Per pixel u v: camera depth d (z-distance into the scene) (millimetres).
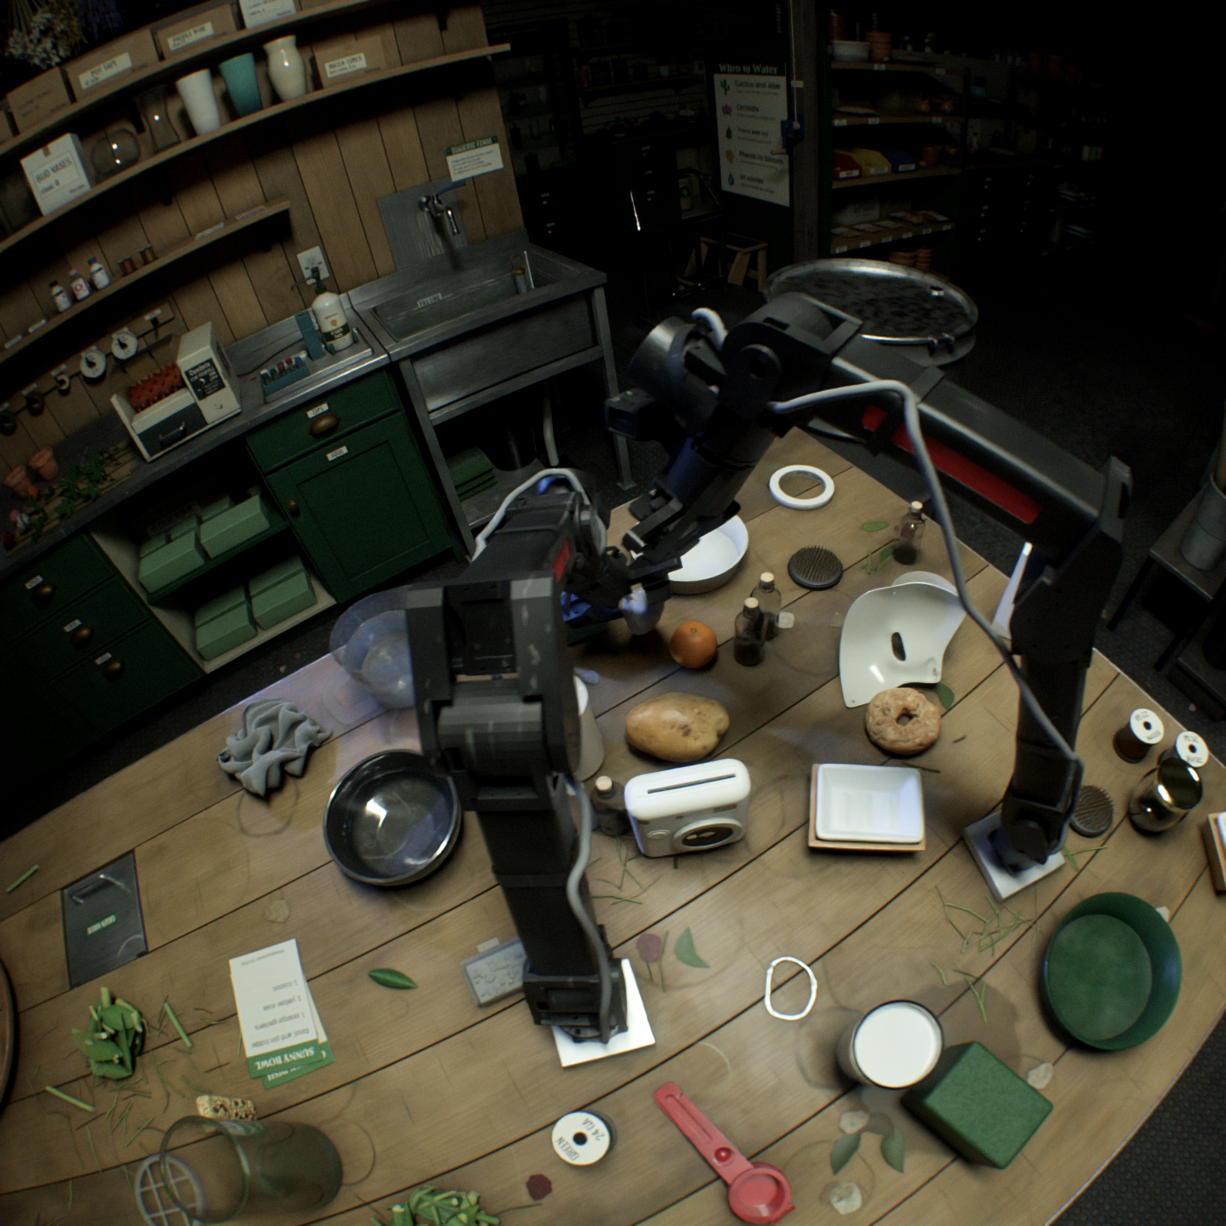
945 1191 390
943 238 3413
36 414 1572
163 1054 522
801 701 780
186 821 741
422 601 352
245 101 1265
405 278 2082
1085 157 3570
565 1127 449
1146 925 497
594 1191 439
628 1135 475
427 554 2224
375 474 1930
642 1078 513
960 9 4836
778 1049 517
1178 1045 417
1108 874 565
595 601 697
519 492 591
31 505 1428
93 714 1769
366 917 646
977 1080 406
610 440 2767
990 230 3432
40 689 1590
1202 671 1510
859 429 380
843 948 576
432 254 2092
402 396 2398
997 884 574
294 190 1680
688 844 632
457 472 2287
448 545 2251
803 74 2211
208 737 835
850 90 2755
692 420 458
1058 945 526
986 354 3043
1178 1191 716
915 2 4596
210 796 766
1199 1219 640
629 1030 534
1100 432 2516
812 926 597
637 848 680
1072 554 328
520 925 421
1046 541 341
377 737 812
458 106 1770
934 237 3468
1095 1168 362
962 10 4854
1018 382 2837
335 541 1992
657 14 3848
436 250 2090
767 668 819
